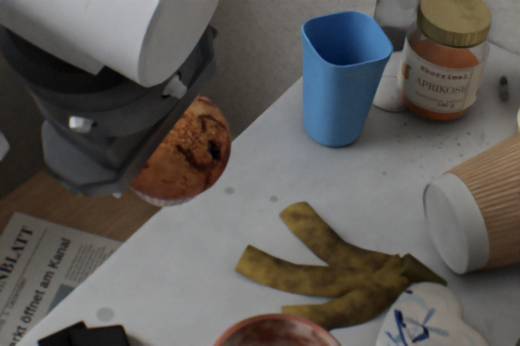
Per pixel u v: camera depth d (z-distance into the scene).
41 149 1.393
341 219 0.754
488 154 0.720
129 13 0.343
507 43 0.959
